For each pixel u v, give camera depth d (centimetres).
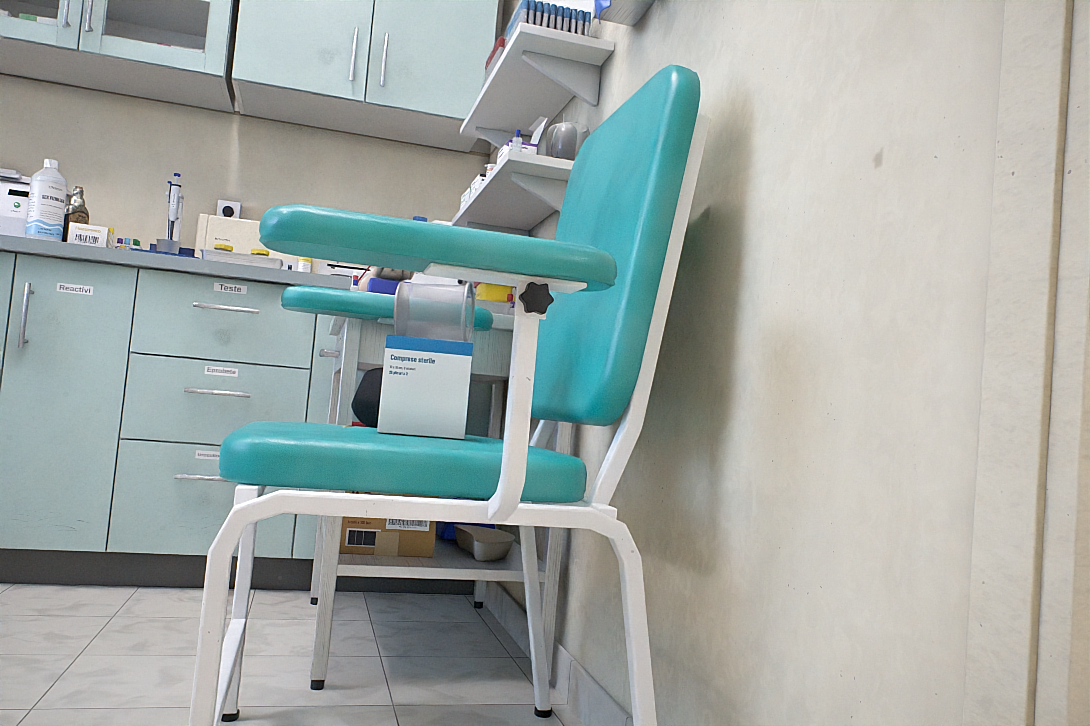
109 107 277.8
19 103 270.9
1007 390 68.2
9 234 229.7
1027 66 69.6
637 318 110.8
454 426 116.0
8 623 186.7
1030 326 66.6
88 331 221.5
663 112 114.2
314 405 236.0
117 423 222.6
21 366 217.1
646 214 112.2
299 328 235.5
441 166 306.4
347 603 230.0
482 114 224.9
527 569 156.9
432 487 102.1
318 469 98.5
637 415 113.3
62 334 219.8
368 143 299.7
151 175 280.5
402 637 201.6
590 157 144.0
